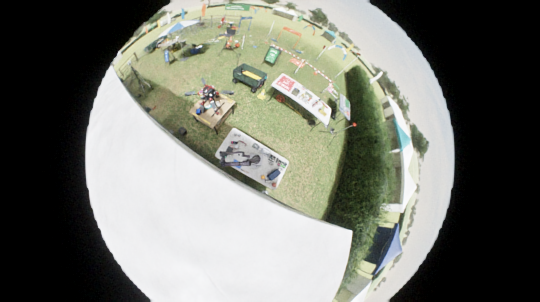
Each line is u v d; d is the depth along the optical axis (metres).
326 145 3.393
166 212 0.185
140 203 0.139
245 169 1.768
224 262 0.193
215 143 2.371
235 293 0.132
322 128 3.480
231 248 0.226
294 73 3.689
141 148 0.197
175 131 2.064
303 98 2.359
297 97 2.418
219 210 0.268
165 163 0.239
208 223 0.236
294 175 2.832
